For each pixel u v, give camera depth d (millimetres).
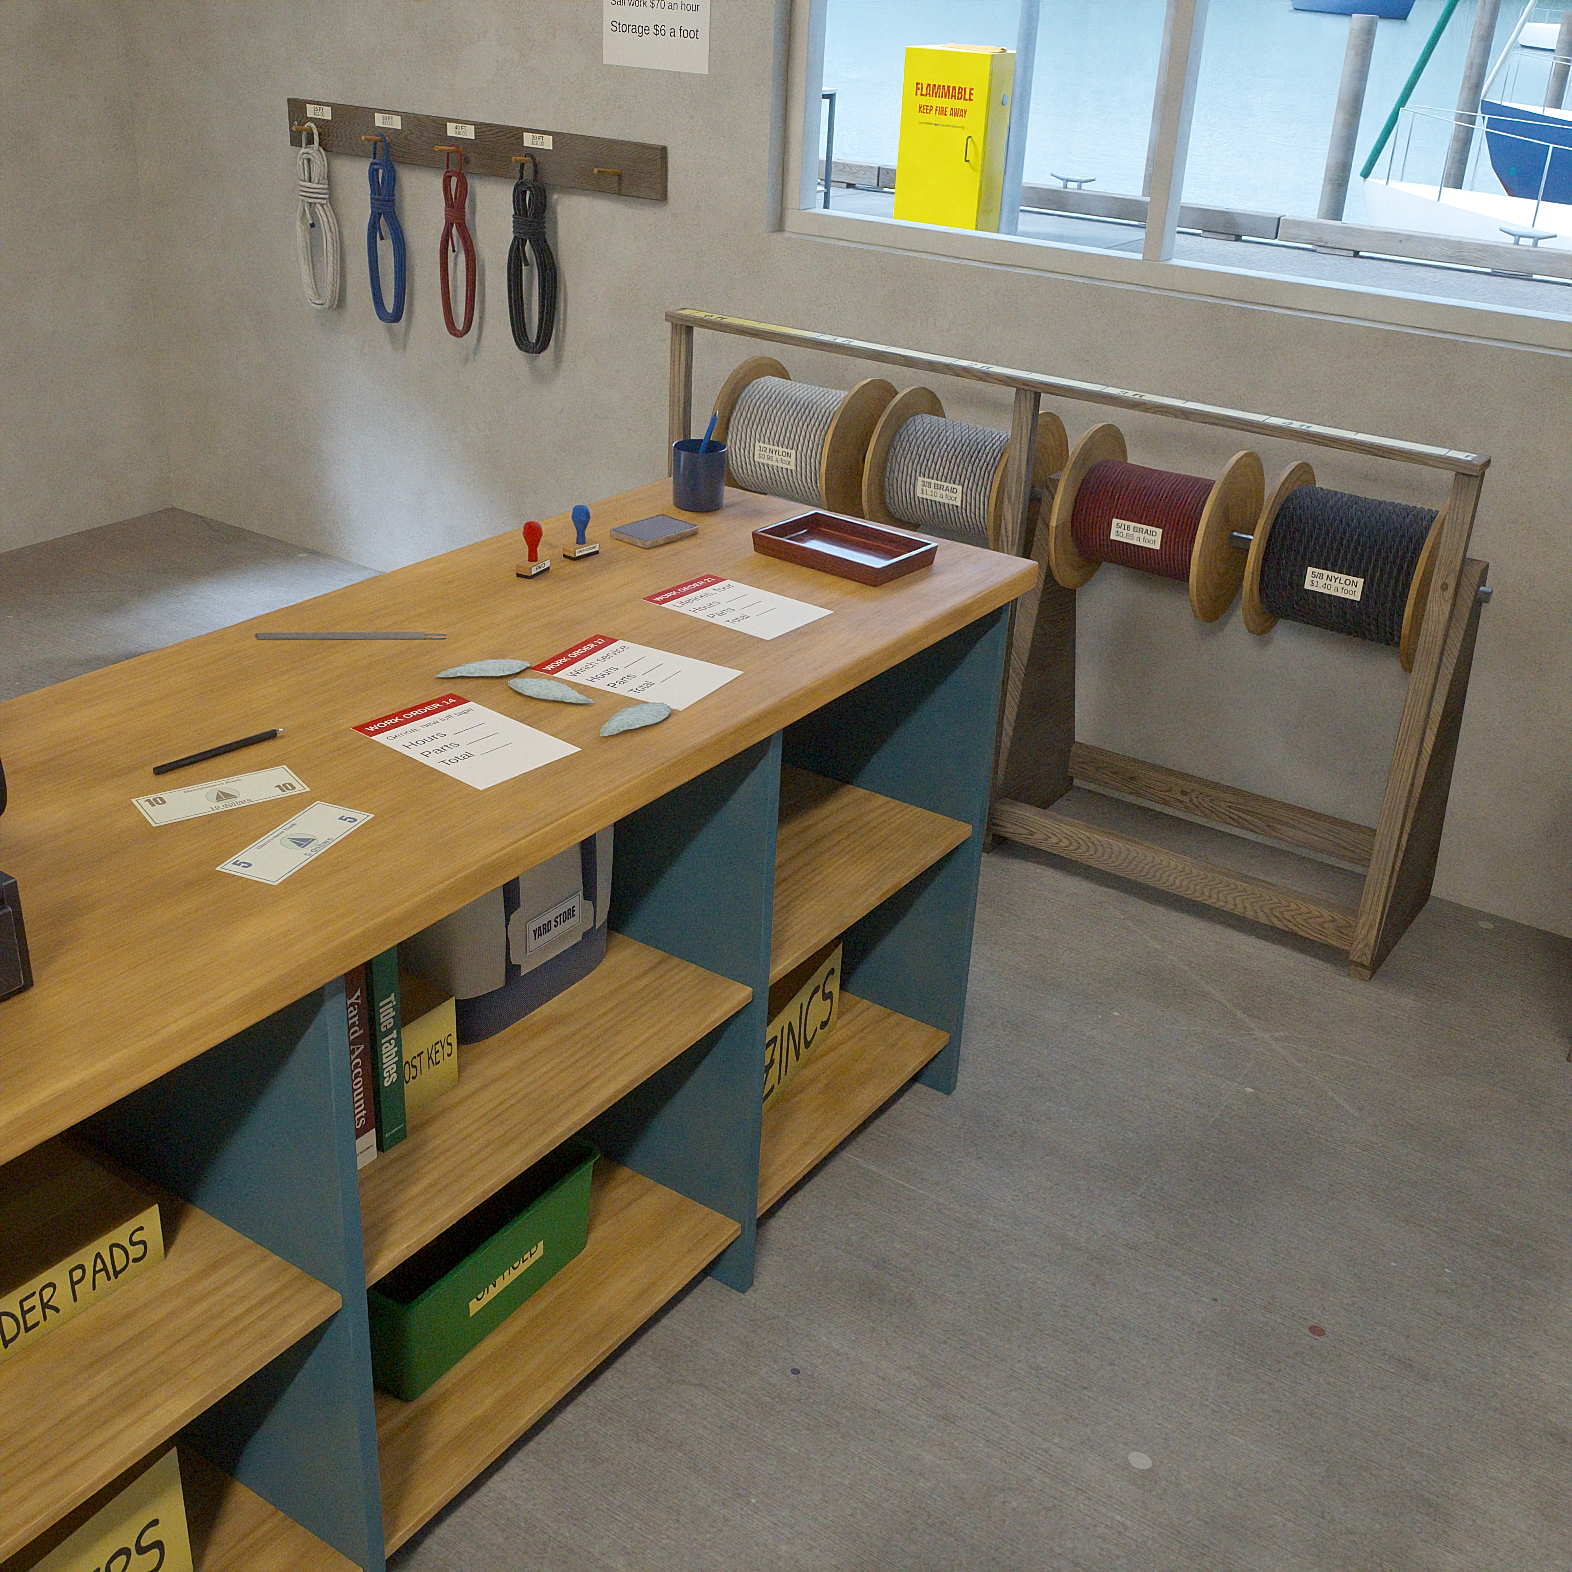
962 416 3835
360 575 5029
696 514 2635
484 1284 2137
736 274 4041
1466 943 3427
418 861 1629
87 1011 1385
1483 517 3287
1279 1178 2739
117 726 1864
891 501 3605
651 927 2304
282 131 4701
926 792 2709
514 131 4230
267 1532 1910
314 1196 1676
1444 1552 2108
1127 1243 2585
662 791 1857
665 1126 2423
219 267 5022
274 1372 1838
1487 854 3502
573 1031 2131
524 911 2070
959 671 2600
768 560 2457
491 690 1998
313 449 5058
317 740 1856
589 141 4115
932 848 2605
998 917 3433
